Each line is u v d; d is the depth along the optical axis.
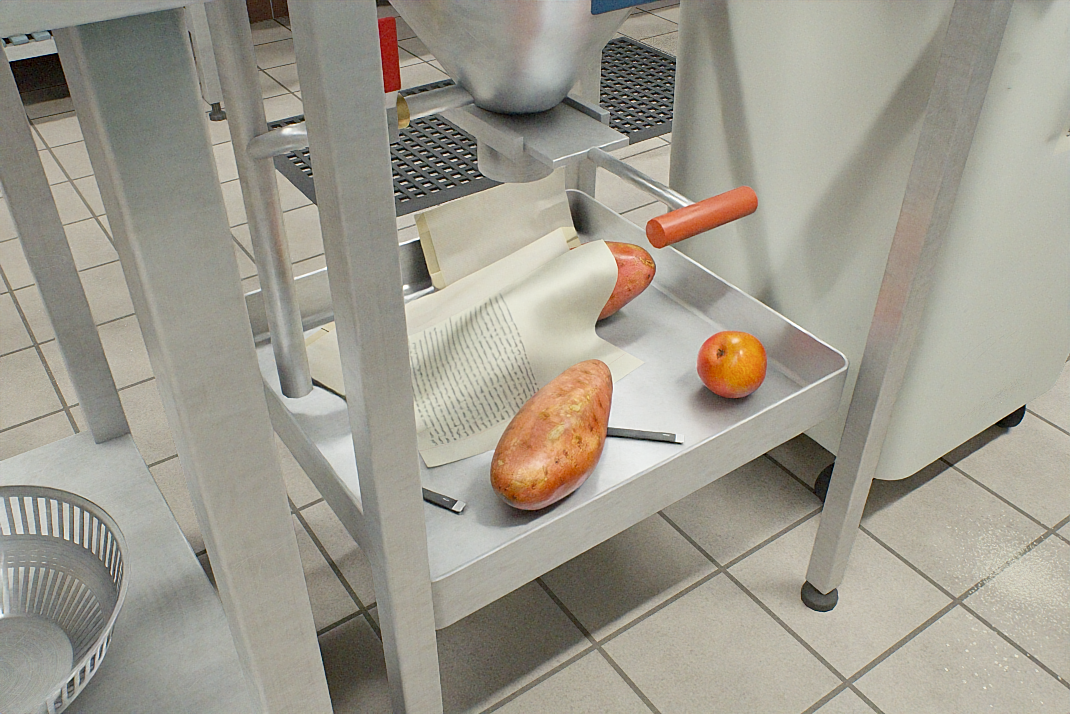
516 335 0.982
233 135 0.790
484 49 0.725
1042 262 1.094
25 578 0.885
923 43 0.918
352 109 0.455
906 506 1.289
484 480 0.902
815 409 0.948
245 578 0.492
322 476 0.855
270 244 0.848
